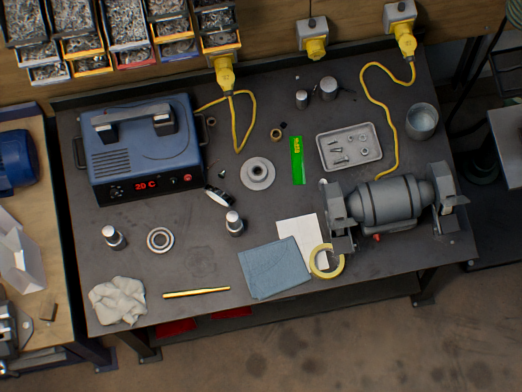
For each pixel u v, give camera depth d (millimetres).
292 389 3888
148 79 3225
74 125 3237
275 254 3114
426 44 3424
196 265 3109
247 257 3113
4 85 3050
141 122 3110
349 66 3305
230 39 2692
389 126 3246
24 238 2951
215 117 3249
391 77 3287
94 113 3117
